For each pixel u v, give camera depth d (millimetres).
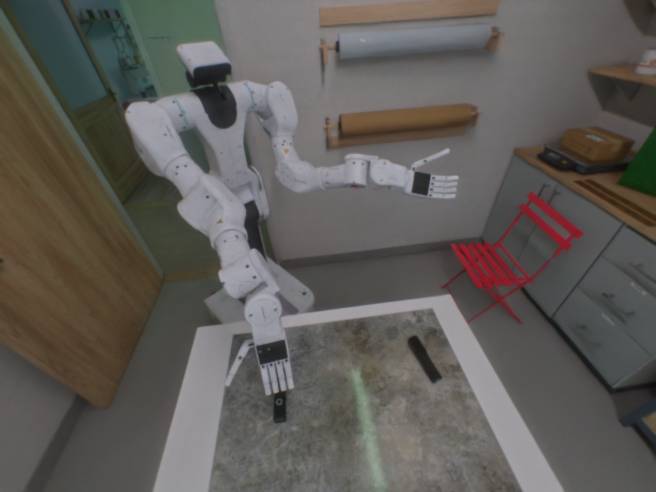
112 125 3439
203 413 760
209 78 868
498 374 1684
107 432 1548
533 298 1973
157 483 651
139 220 3148
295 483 637
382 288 2232
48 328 1332
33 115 1382
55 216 1438
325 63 1418
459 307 2060
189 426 738
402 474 640
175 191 3623
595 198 1457
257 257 620
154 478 1384
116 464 1435
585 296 1587
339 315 979
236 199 791
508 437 686
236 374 834
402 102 1701
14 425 1290
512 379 1658
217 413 758
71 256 1505
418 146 1893
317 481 638
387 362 840
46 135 1440
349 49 1377
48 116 1465
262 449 689
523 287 2143
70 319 1454
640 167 1437
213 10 2313
